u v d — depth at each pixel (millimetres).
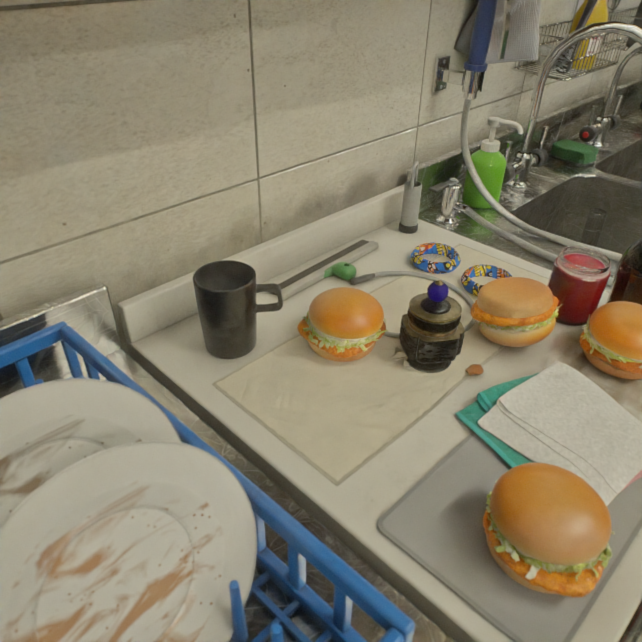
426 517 554
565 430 624
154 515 400
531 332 734
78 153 656
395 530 542
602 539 464
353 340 718
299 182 933
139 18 641
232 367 742
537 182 1315
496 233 1064
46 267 687
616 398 703
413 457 621
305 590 473
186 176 773
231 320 712
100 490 361
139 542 394
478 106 1228
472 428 646
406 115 1060
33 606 348
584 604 486
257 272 896
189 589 426
